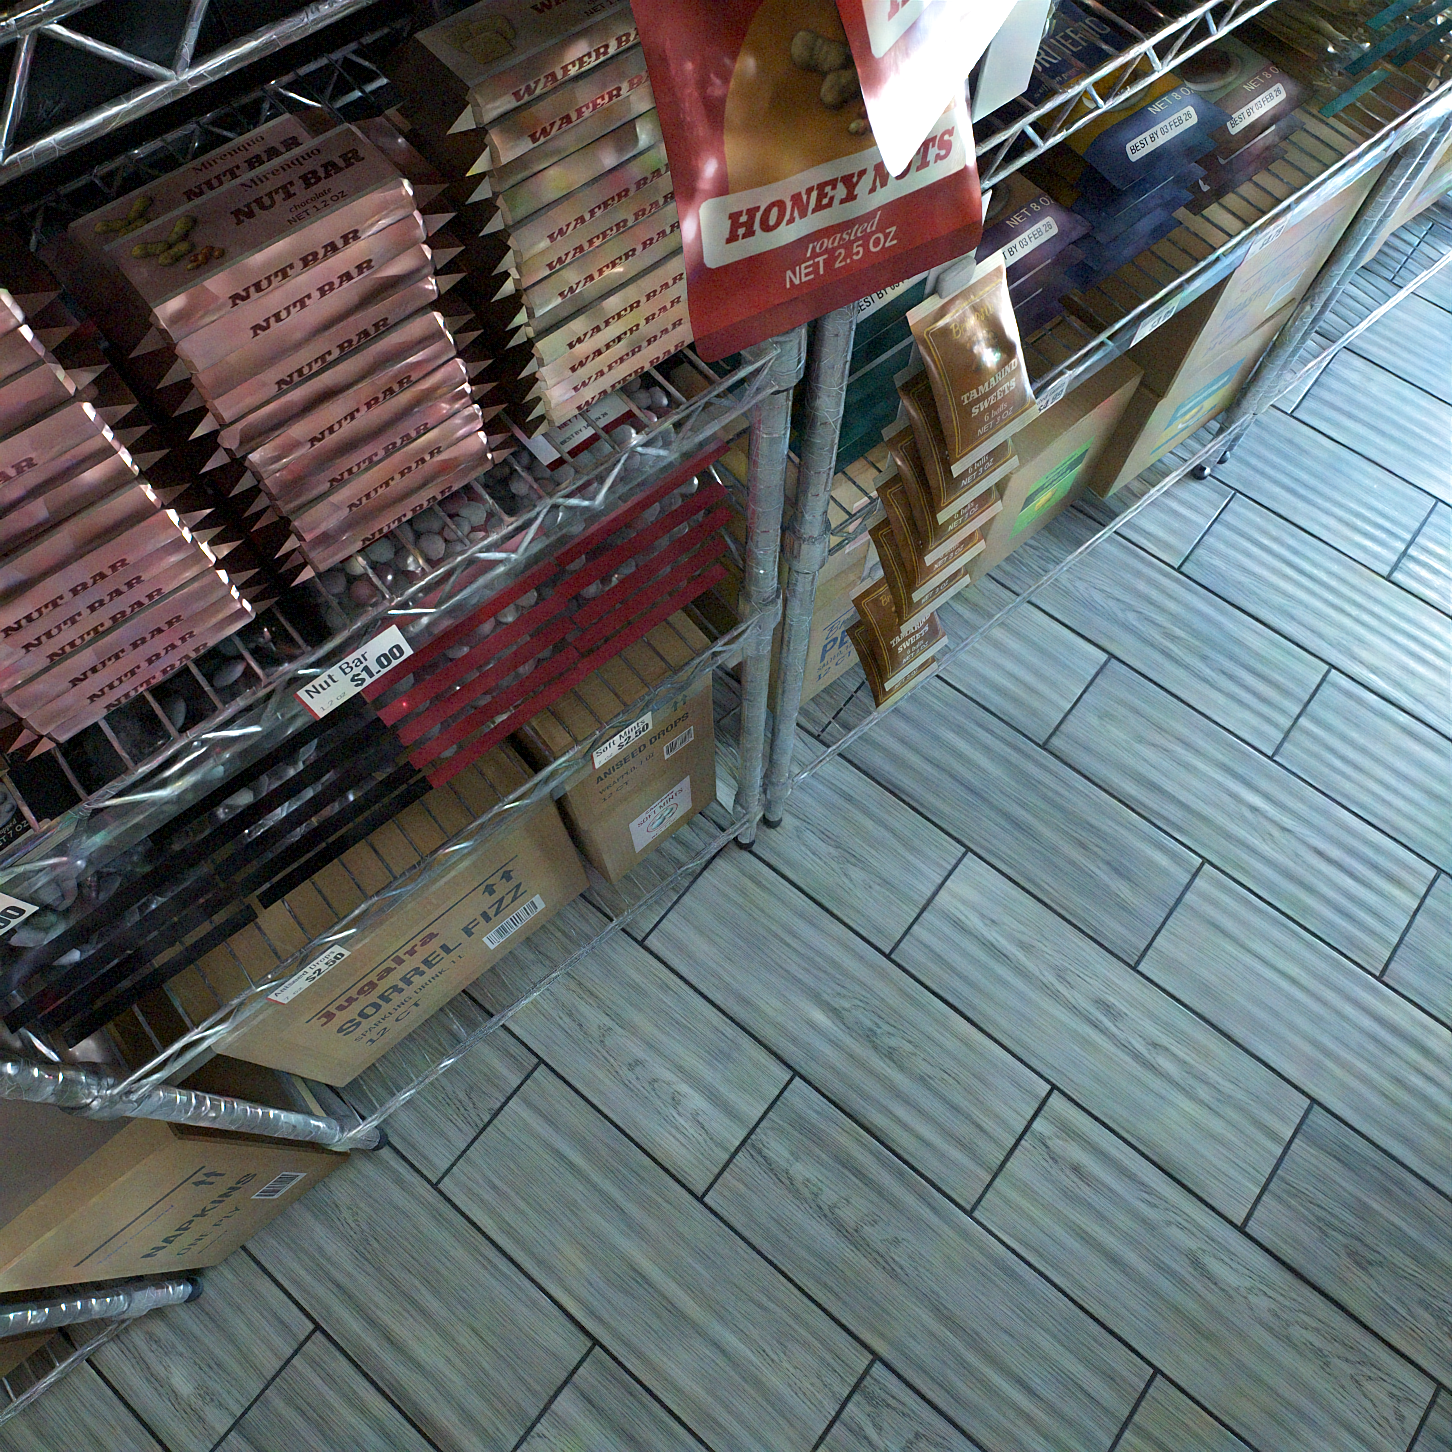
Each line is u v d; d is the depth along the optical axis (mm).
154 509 410
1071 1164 1270
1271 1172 1270
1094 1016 1338
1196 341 1178
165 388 390
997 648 1540
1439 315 1793
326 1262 1223
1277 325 1355
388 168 383
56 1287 1211
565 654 751
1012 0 353
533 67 385
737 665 1310
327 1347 1190
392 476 487
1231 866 1415
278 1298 1209
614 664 900
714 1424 1164
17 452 356
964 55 341
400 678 623
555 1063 1311
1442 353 1761
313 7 292
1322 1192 1260
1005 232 791
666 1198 1253
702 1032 1327
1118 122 800
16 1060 609
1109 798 1451
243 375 394
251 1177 1064
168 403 389
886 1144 1279
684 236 358
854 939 1374
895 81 318
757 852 1418
